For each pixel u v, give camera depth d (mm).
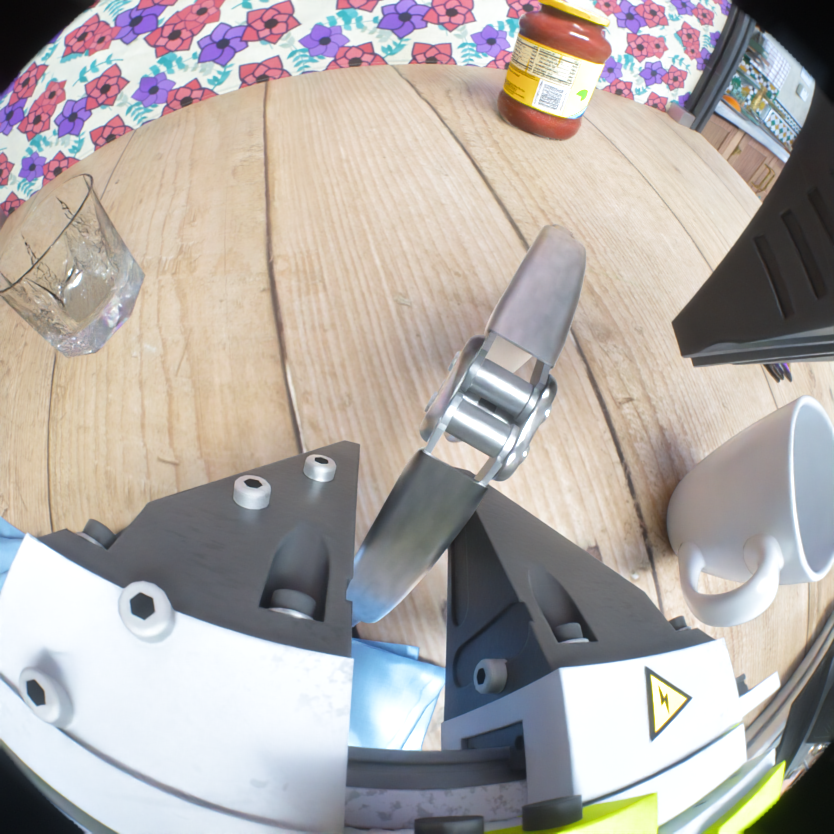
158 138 264
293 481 68
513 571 61
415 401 193
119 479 165
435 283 217
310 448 181
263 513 56
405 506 69
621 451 195
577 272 80
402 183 244
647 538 181
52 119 161
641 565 176
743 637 162
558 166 274
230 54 245
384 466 182
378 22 262
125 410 177
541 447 192
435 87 311
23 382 172
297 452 180
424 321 208
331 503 65
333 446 90
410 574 76
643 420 202
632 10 201
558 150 285
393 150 258
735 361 53
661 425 203
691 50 241
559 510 182
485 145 273
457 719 56
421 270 219
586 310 222
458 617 74
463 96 308
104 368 183
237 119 272
